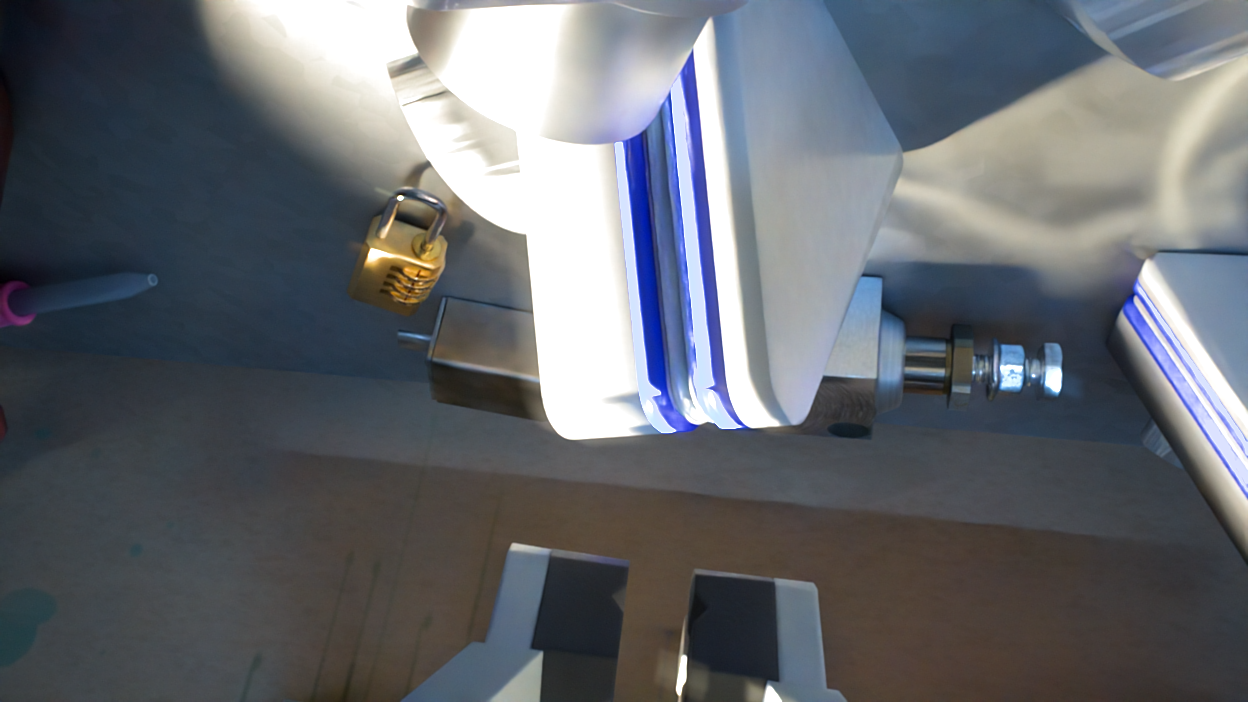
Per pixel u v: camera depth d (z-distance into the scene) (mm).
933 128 278
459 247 377
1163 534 435
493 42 168
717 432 484
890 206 313
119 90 322
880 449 469
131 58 306
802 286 215
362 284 381
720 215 202
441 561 477
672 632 448
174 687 470
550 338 224
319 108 314
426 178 339
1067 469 453
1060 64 250
